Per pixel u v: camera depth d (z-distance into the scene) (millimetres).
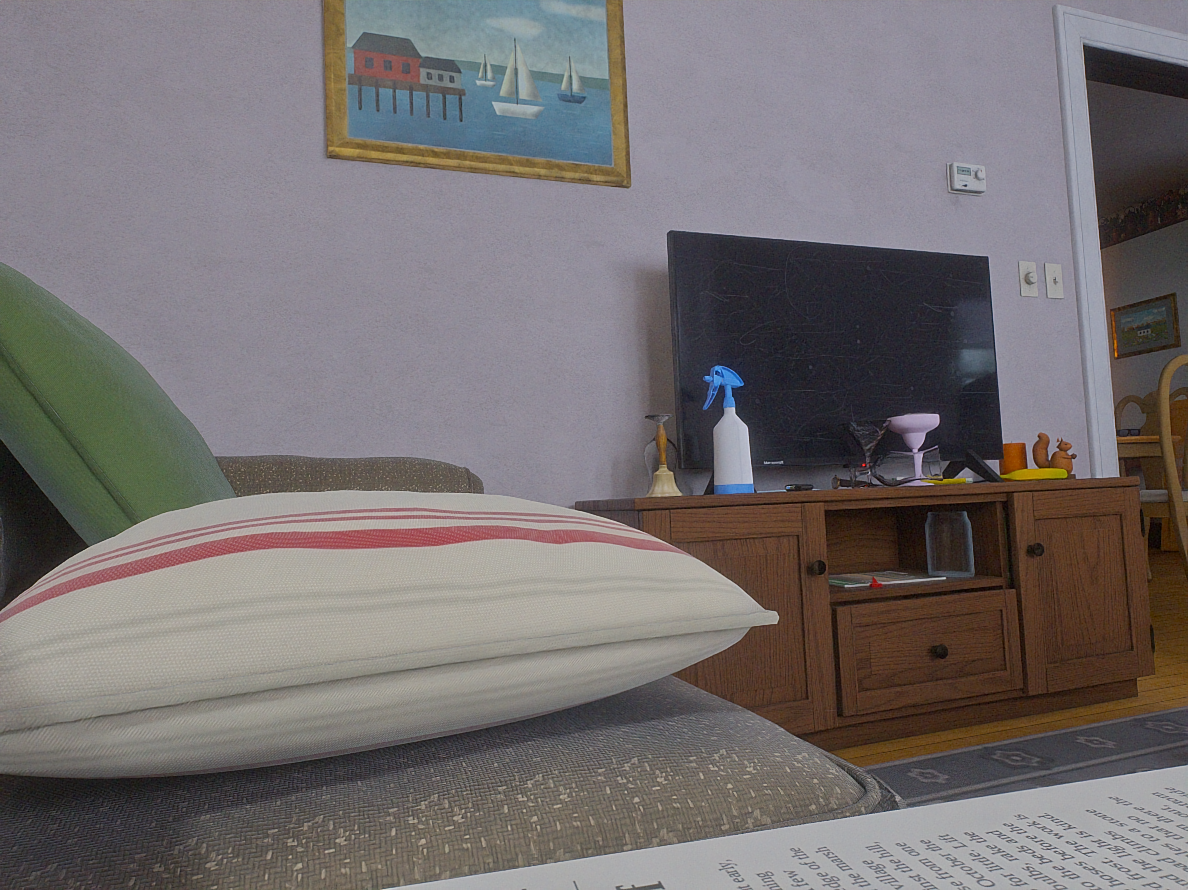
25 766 227
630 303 1973
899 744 1666
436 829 276
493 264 1861
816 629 1593
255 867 256
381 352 1758
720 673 1514
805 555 1597
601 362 1935
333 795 290
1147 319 6049
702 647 334
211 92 1679
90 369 678
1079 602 1840
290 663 259
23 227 1544
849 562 2097
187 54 1668
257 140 1703
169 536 292
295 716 264
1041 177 2486
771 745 344
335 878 255
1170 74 2797
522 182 1900
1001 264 2402
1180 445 5711
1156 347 5986
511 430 1845
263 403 1668
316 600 272
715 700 425
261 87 1714
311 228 1727
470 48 1865
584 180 1934
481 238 1855
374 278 1765
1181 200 5803
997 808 225
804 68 2207
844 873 191
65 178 1575
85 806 282
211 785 296
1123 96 4409
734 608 336
